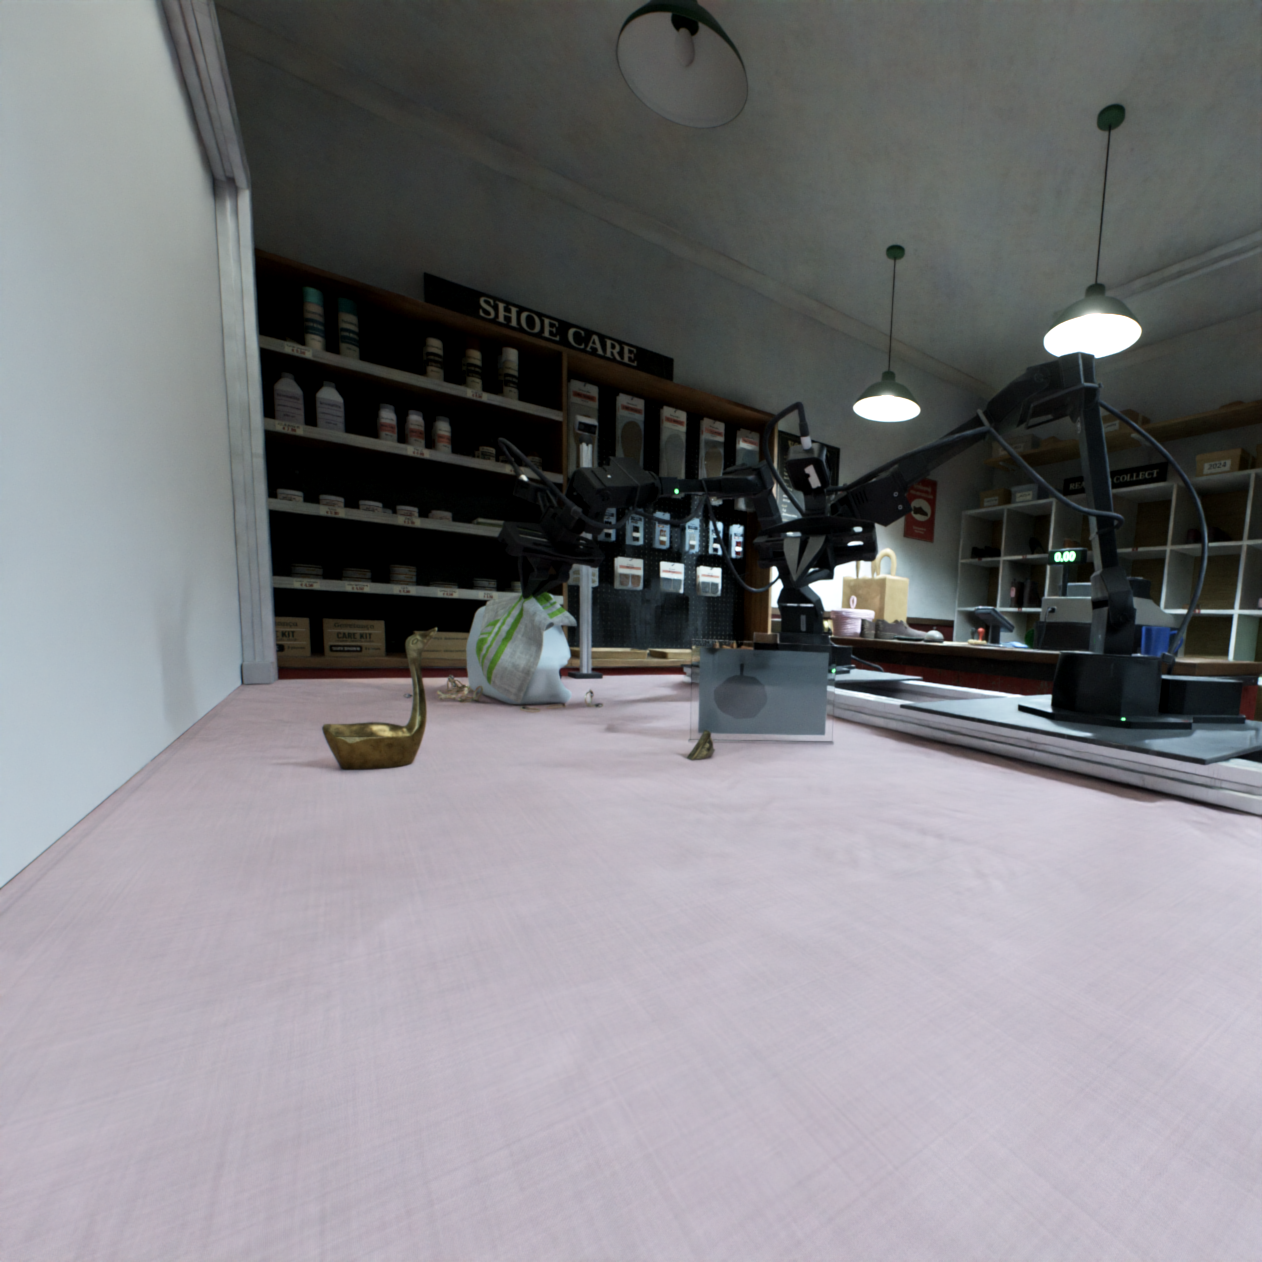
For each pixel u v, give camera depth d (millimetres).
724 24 1809
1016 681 2137
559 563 901
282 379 1899
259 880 308
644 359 2556
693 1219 145
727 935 278
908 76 1948
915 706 791
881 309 3372
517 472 907
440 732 696
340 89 2052
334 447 2073
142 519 520
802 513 794
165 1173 150
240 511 996
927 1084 193
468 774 525
